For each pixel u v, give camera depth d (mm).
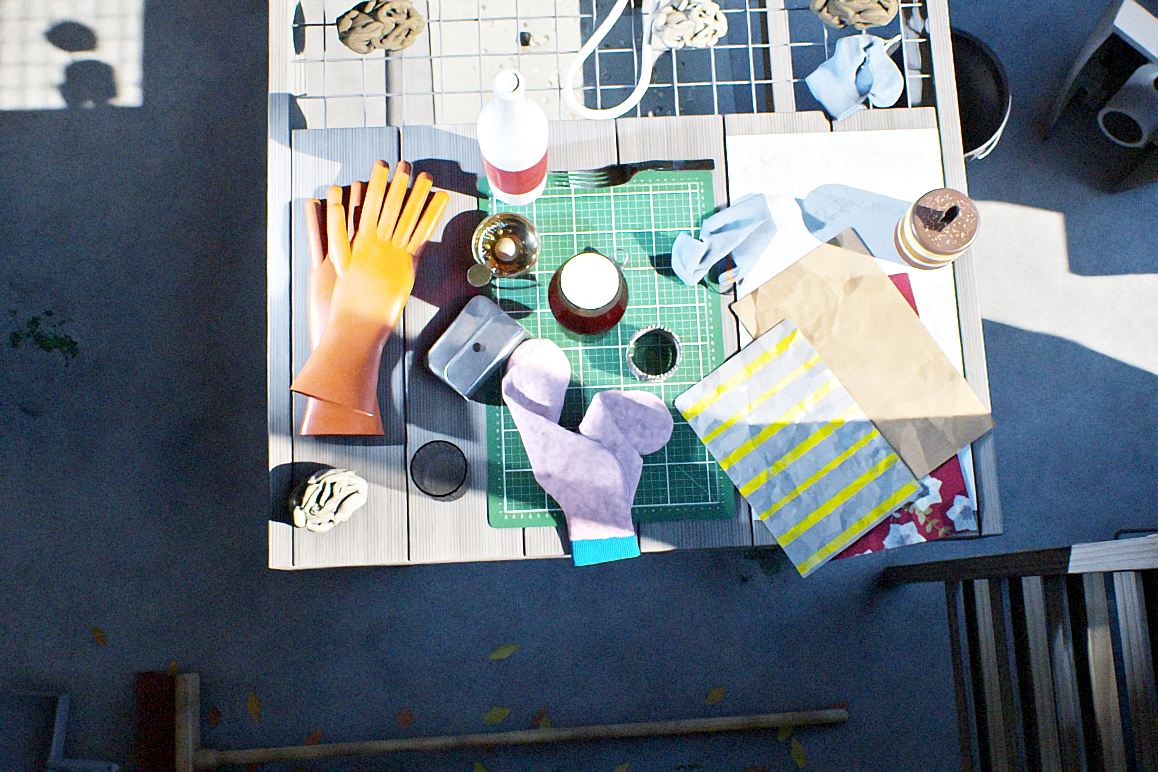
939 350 1468
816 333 1469
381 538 1420
